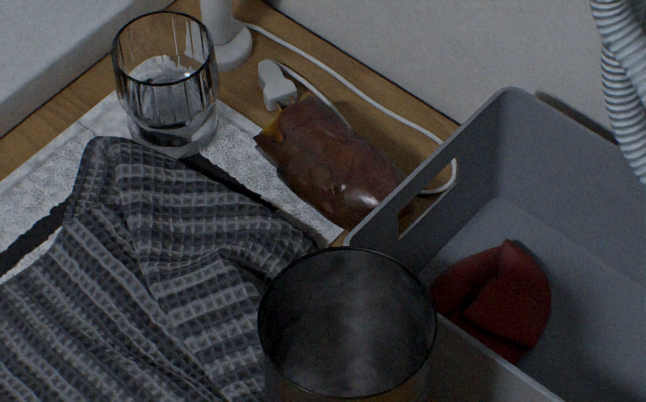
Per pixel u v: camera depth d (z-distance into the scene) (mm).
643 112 862
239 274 984
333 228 1066
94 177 1094
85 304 1010
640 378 987
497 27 1030
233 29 1162
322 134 1048
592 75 991
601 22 781
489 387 902
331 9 1164
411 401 793
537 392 853
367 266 829
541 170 1028
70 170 1103
